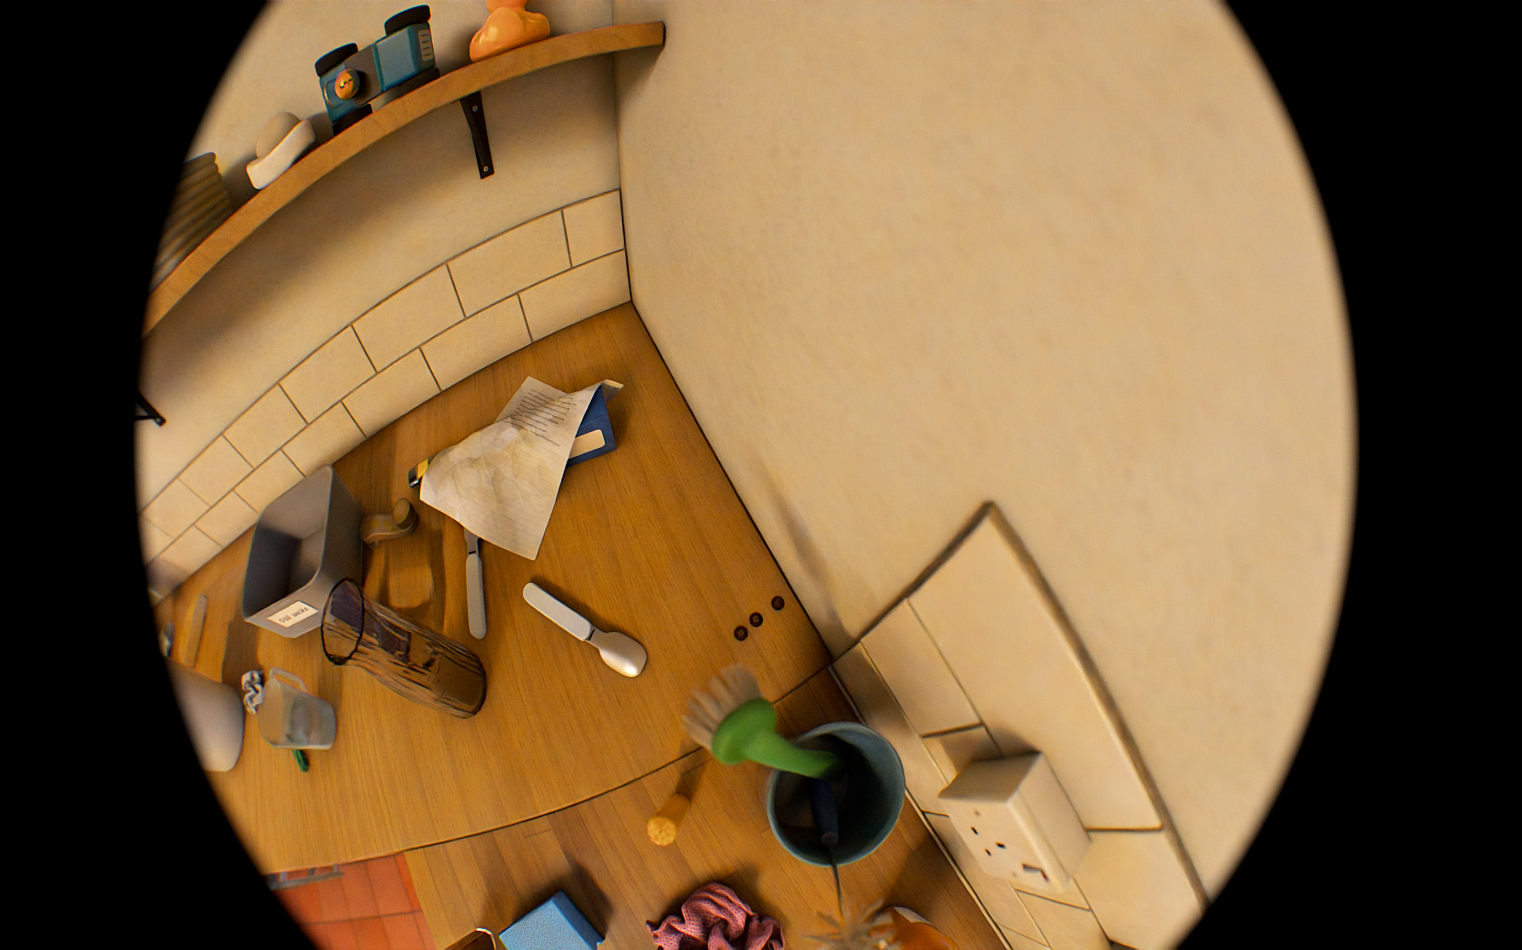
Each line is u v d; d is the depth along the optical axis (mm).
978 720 189
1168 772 66
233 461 261
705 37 213
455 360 544
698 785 315
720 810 301
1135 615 92
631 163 459
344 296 341
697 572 443
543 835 256
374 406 470
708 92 243
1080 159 73
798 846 206
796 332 268
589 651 381
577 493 484
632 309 687
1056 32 56
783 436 339
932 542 209
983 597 168
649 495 492
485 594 395
